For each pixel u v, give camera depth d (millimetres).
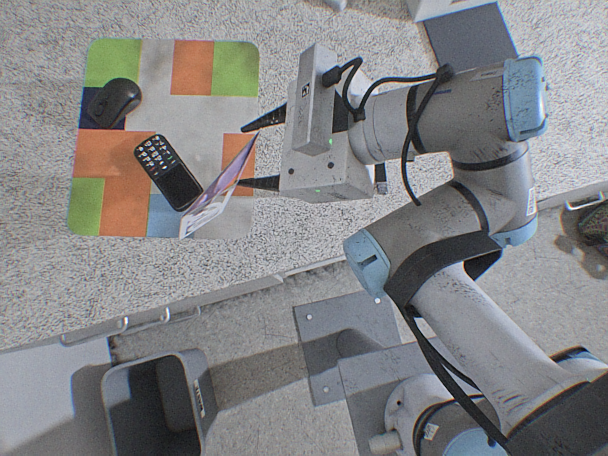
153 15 725
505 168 328
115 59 708
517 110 293
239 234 655
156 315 1216
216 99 695
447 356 601
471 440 394
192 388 1165
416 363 600
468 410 251
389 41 717
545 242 1584
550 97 699
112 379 1204
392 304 1541
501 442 234
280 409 1475
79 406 1245
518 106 291
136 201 664
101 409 1357
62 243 653
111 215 660
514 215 351
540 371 246
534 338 1520
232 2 730
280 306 1539
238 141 682
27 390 1051
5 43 715
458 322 283
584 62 710
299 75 347
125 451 1176
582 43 717
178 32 719
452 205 341
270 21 723
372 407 589
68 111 693
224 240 655
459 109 313
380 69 708
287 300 1543
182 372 1493
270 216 662
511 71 294
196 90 698
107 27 721
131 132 685
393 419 552
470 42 710
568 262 1570
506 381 252
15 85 701
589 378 350
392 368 598
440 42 710
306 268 1464
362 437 582
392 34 719
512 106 293
